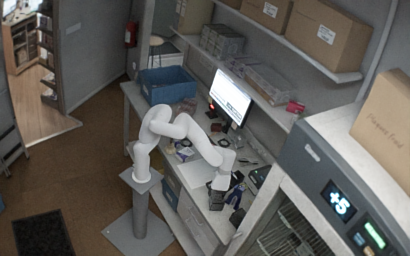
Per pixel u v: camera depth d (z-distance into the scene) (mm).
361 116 783
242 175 1809
